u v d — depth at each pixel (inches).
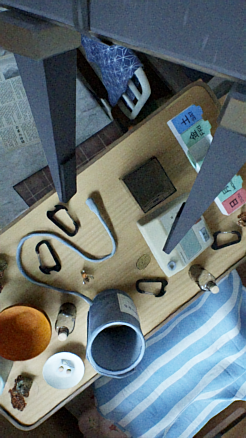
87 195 21.16
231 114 3.18
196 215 4.81
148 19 2.77
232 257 23.84
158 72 44.36
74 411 39.92
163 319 23.76
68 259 21.70
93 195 21.23
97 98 34.09
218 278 23.73
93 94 34.59
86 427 35.55
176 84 44.37
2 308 21.51
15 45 3.94
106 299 20.66
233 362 35.47
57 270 21.53
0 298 21.36
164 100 49.41
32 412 23.24
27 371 22.61
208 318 34.51
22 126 32.57
